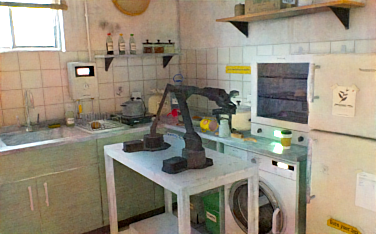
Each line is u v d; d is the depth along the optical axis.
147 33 3.155
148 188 2.716
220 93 1.905
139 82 3.158
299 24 2.281
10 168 2.081
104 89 2.958
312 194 1.649
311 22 2.209
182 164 1.688
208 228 2.589
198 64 3.178
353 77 1.414
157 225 2.227
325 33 2.142
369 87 1.367
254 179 1.740
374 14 1.896
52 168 2.236
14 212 2.126
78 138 2.294
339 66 1.456
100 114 2.756
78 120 2.799
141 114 2.815
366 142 1.406
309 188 1.593
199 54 3.147
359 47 1.977
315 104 1.572
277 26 2.424
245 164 1.759
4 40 2.559
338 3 1.799
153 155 1.967
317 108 1.566
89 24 2.817
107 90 2.976
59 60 2.699
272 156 1.927
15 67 2.515
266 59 2.027
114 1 2.899
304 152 1.817
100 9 2.857
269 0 2.186
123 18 2.992
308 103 1.792
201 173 1.642
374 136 1.377
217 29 2.922
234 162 1.797
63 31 2.698
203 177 1.587
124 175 2.569
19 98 2.557
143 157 1.933
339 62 1.453
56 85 2.709
